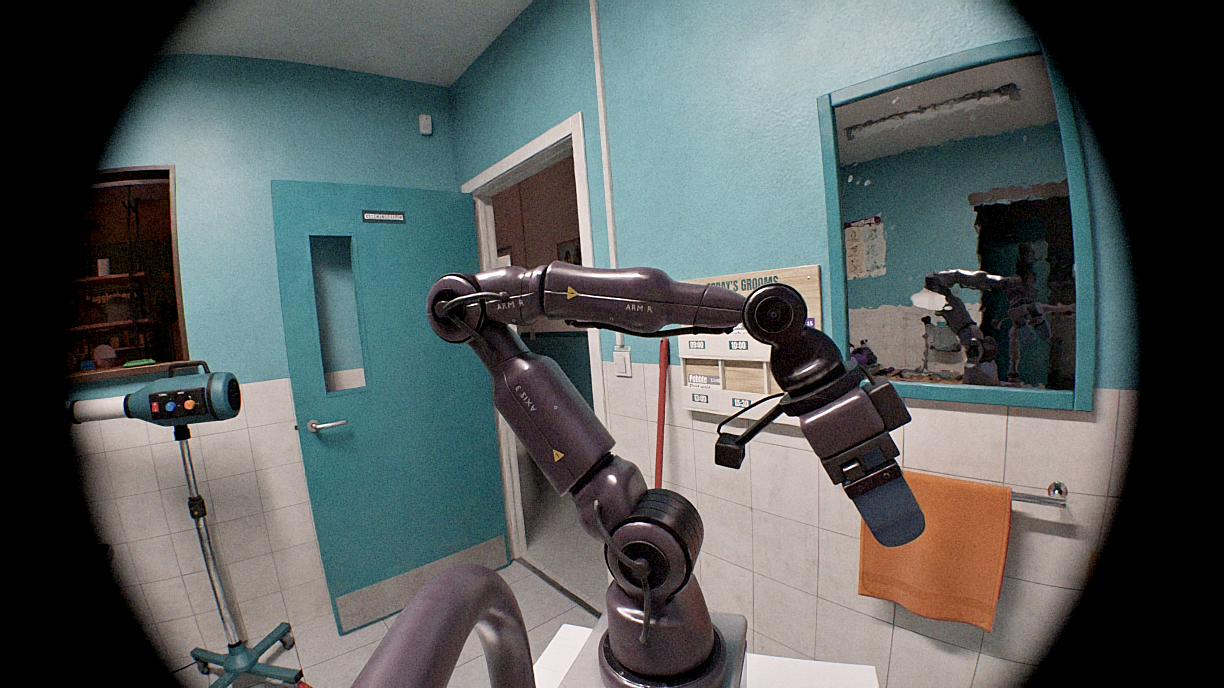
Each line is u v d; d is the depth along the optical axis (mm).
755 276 1203
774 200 1148
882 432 323
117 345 6805
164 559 1713
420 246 2229
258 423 1981
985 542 803
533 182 4110
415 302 2219
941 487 859
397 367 2167
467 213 2386
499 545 2538
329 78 2113
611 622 431
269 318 2005
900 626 1006
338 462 1996
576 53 1653
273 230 2002
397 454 2171
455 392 2361
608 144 1578
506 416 456
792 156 1095
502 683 245
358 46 1977
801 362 359
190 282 1797
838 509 1110
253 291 1959
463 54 2180
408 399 2204
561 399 441
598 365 1747
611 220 1595
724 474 1371
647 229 1493
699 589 462
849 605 1104
